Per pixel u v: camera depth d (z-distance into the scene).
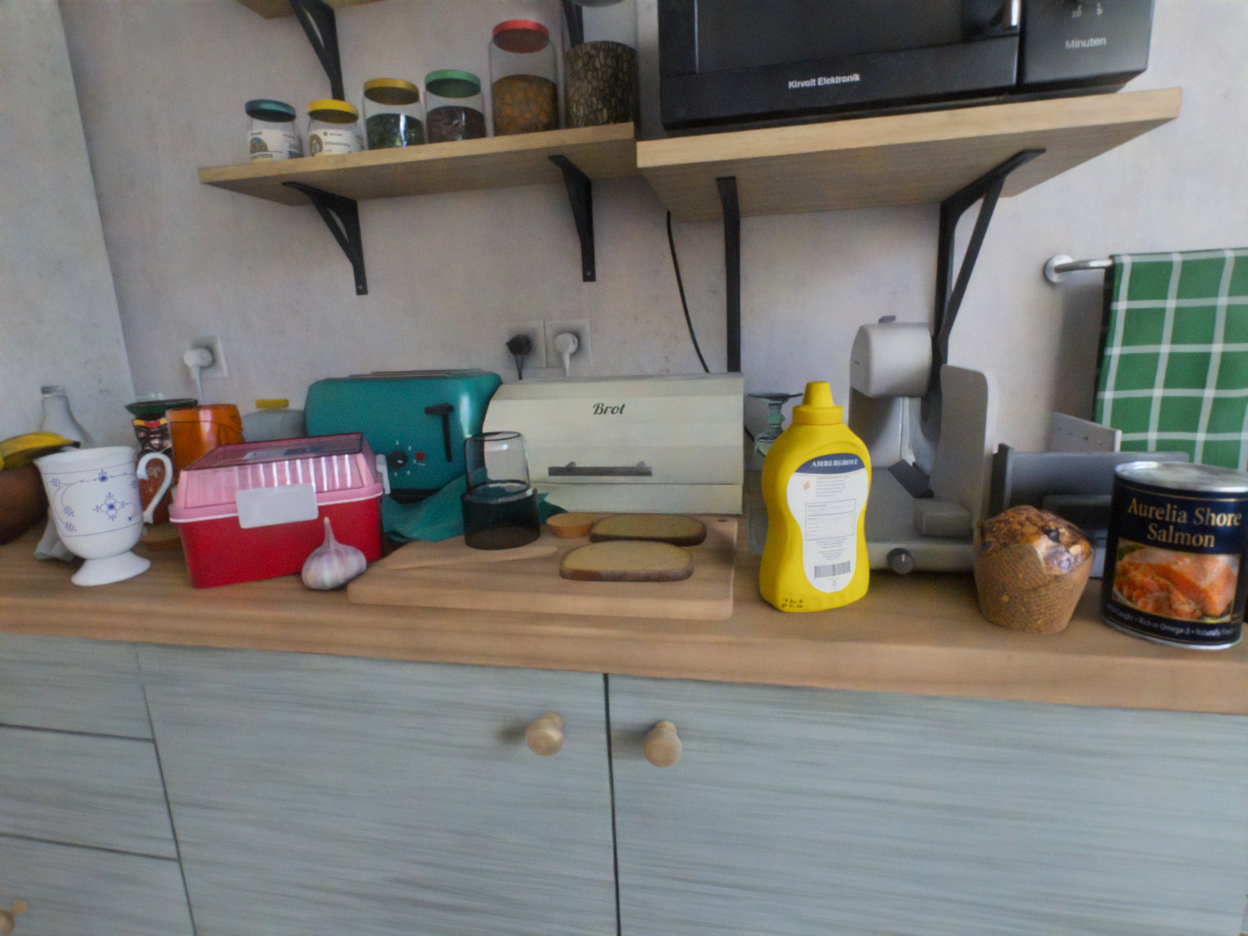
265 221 1.151
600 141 0.822
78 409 1.119
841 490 0.520
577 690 0.563
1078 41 0.569
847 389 1.015
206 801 0.679
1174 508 0.443
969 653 0.465
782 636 0.496
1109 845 0.499
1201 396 0.857
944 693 0.474
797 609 0.530
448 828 0.623
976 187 0.814
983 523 0.517
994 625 0.499
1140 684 0.446
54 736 0.704
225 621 0.593
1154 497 0.451
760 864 0.563
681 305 1.039
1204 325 0.842
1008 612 0.487
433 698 0.595
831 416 0.510
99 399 1.156
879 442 0.880
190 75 1.122
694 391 0.826
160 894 0.723
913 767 0.517
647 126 0.994
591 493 0.827
